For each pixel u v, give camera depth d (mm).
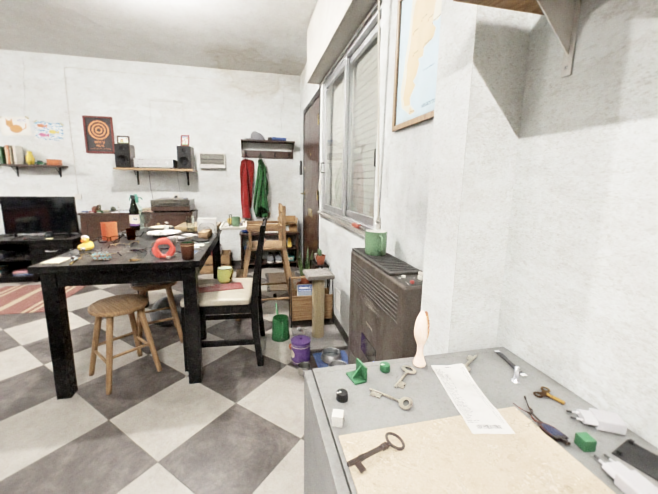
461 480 458
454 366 744
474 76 735
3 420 1547
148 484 1232
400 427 556
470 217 795
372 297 1334
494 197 800
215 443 1429
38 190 3796
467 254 811
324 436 540
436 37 1112
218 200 4264
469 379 699
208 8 2611
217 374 1939
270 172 4353
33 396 1720
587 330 635
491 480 459
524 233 778
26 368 1973
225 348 2242
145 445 1413
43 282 1591
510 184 804
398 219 1454
